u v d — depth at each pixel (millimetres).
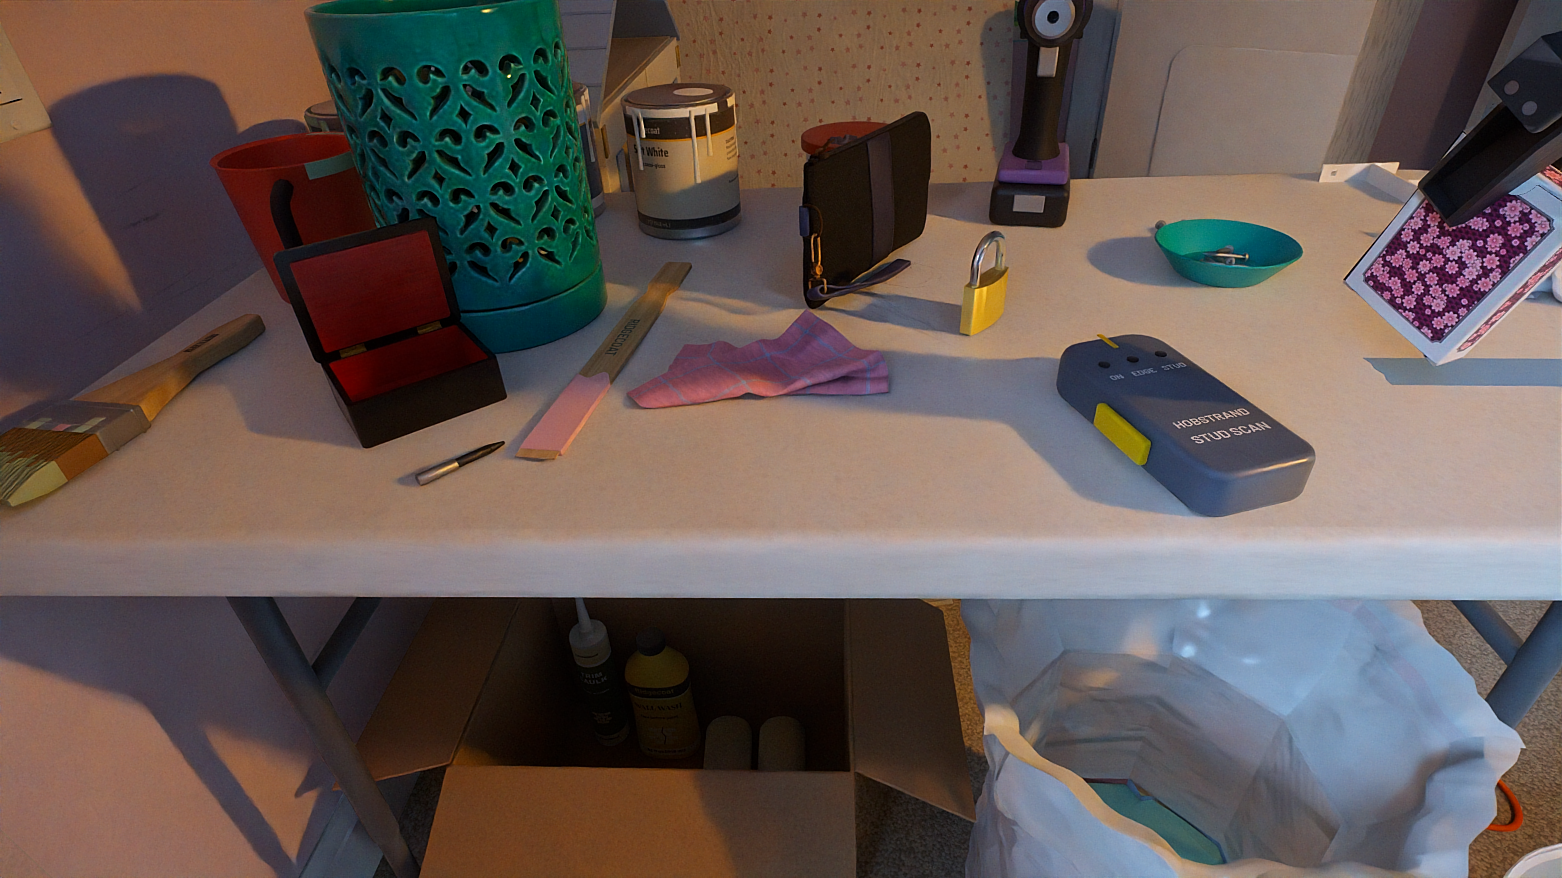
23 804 605
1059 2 623
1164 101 1434
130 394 551
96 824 664
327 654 678
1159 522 423
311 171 635
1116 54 1454
